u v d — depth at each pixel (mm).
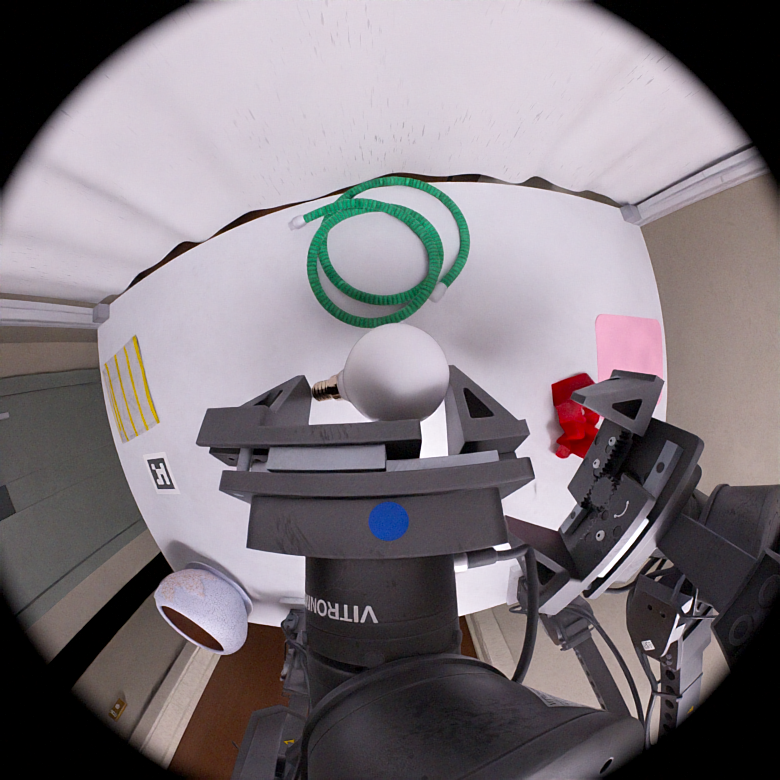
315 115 158
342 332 350
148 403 343
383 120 194
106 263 222
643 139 114
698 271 341
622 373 109
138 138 74
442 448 375
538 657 332
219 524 387
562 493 396
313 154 222
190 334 340
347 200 291
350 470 74
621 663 114
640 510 68
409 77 124
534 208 328
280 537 61
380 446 77
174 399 353
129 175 107
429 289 313
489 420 105
